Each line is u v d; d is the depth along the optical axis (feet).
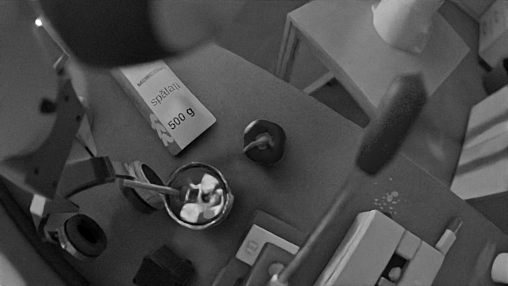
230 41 5.425
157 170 1.787
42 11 0.230
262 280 1.075
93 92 1.906
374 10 2.262
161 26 0.263
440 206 1.810
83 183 0.946
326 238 1.729
